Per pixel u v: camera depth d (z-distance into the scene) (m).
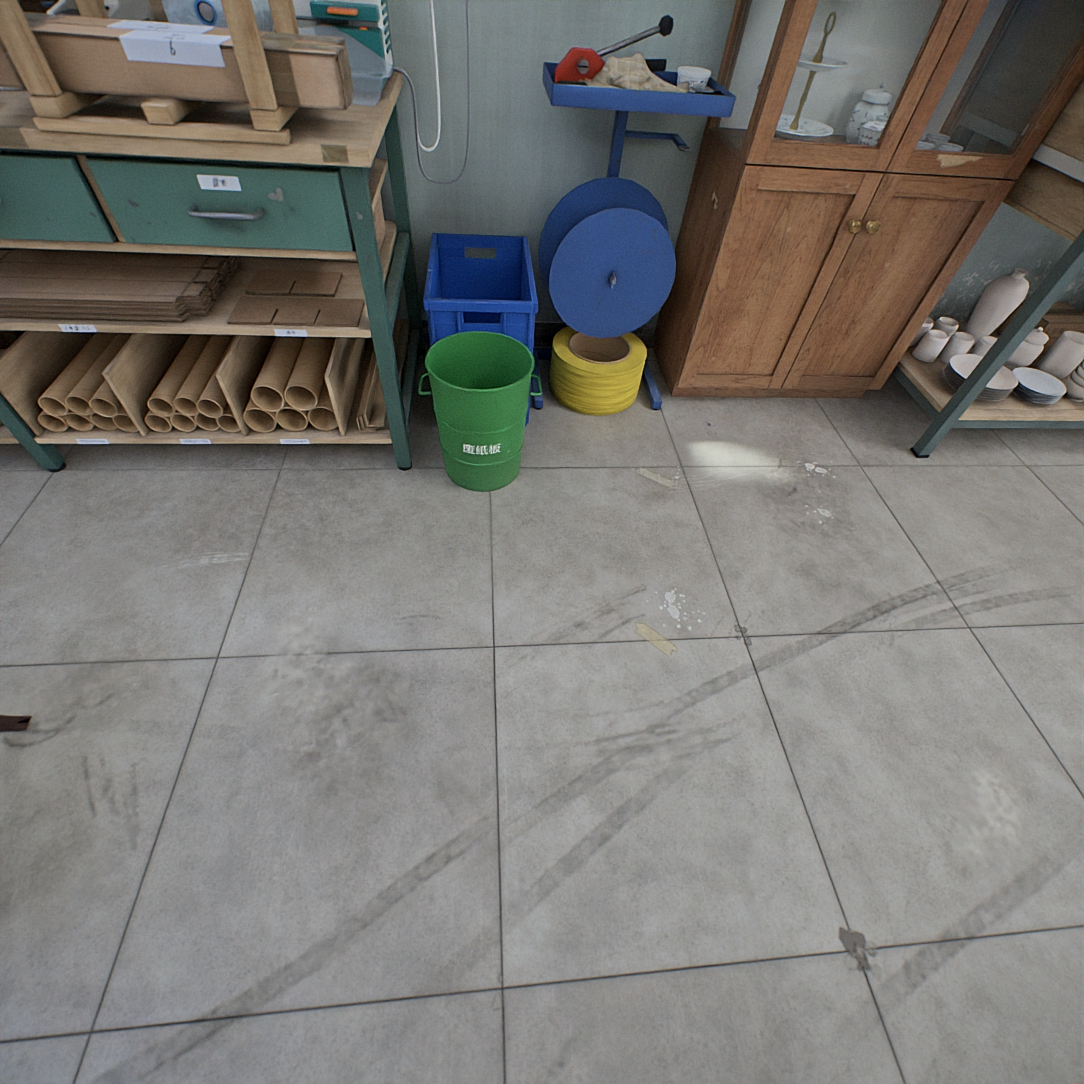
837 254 1.510
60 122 0.882
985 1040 0.837
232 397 1.360
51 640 1.156
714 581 1.384
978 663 1.280
